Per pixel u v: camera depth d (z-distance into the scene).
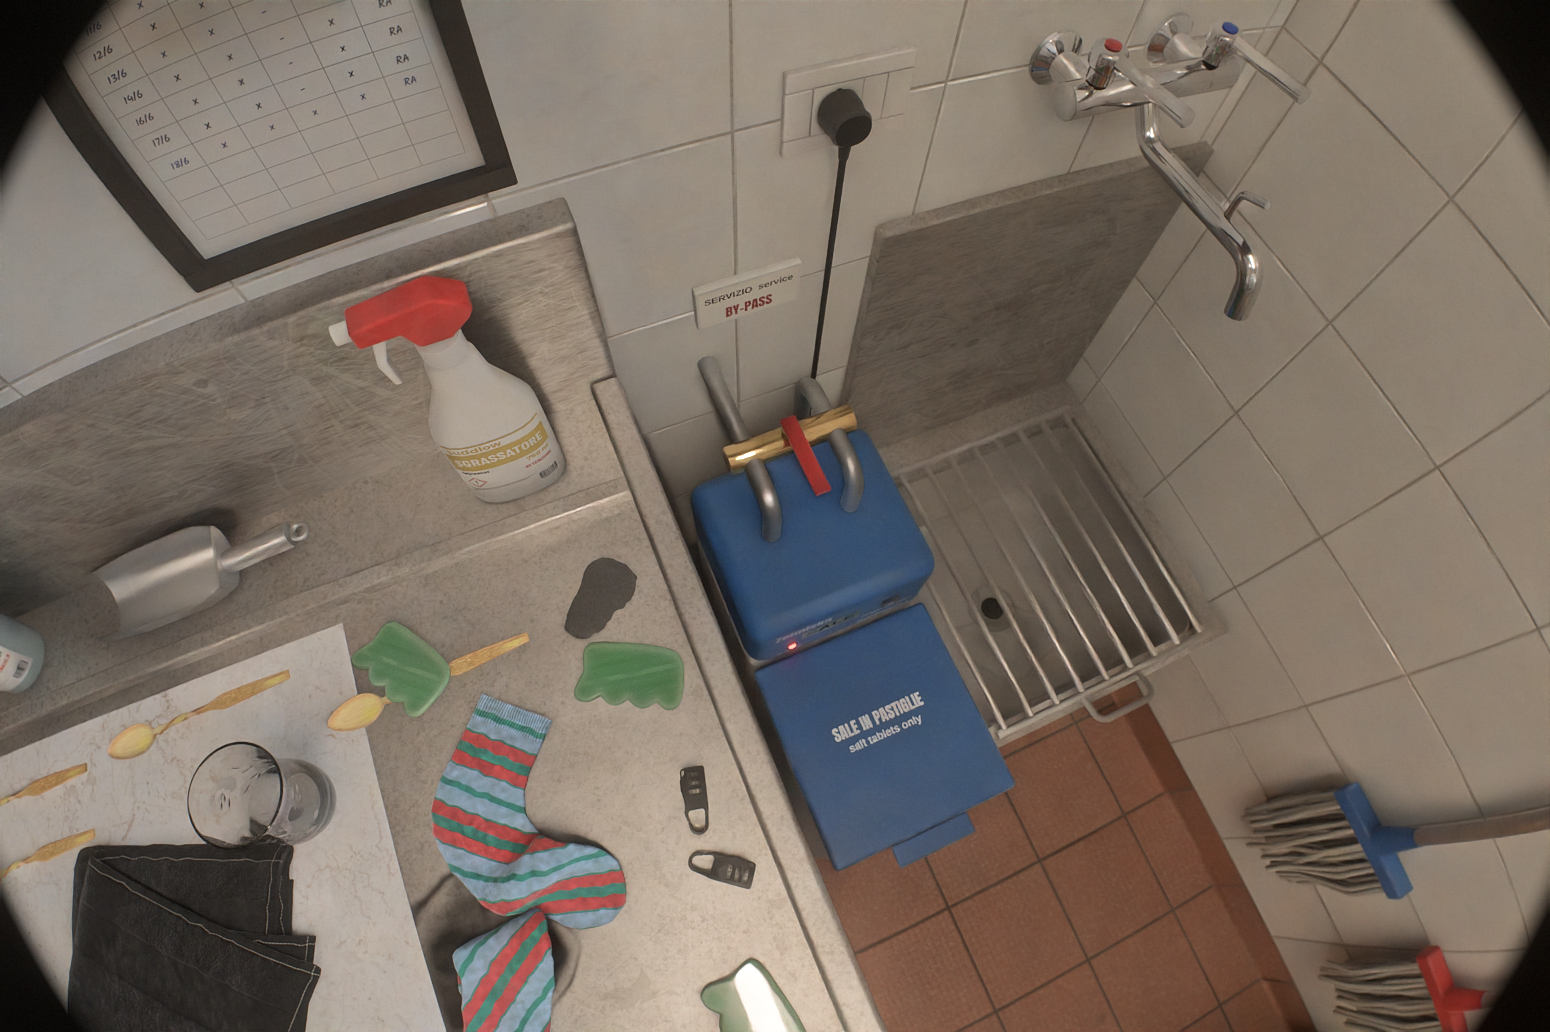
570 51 0.473
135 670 0.620
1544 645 0.659
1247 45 0.588
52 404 0.486
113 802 0.588
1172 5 0.631
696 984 0.565
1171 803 1.459
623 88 0.514
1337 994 1.126
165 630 0.653
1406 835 0.860
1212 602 1.165
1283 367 0.887
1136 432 1.201
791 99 0.570
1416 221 0.658
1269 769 1.154
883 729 0.887
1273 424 0.933
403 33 0.409
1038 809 1.450
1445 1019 0.825
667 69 0.514
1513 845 0.739
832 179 0.679
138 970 0.511
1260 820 1.137
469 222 0.560
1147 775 1.482
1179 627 1.170
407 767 0.619
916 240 0.775
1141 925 1.368
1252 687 1.136
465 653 0.660
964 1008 1.306
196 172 0.421
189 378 0.522
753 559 0.833
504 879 0.565
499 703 0.638
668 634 0.674
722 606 0.986
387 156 0.475
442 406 0.579
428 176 0.502
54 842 0.566
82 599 0.660
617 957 0.570
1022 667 1.336
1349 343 0.786
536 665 0.658
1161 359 1.087
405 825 0.601
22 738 0.603
